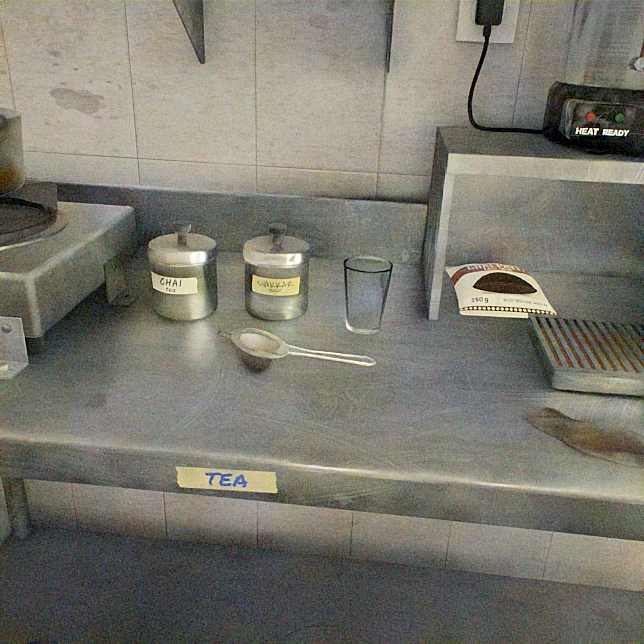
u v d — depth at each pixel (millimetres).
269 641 1158
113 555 1328
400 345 802
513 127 1010
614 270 1052
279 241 841
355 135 1039
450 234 1056
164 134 1071
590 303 952
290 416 647
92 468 602
